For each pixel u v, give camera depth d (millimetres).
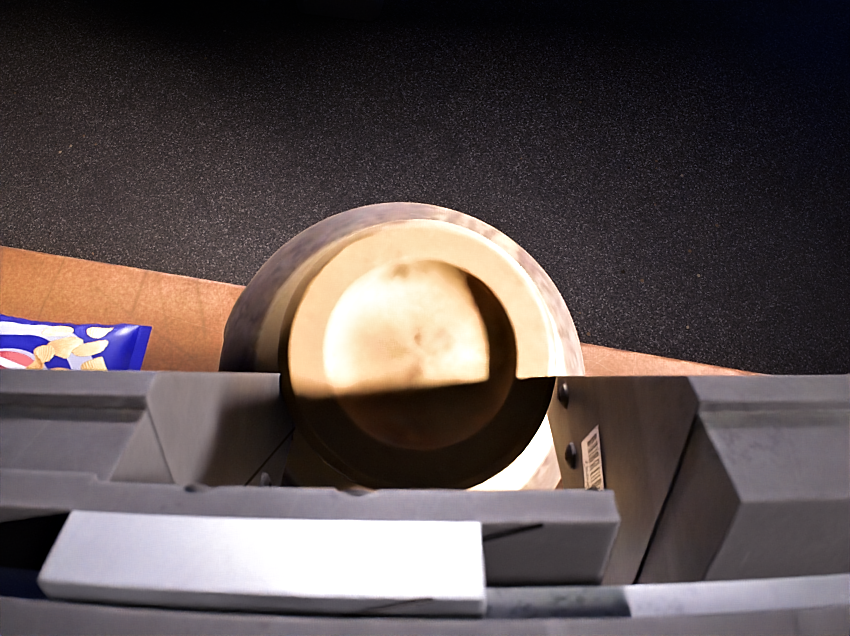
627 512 101
